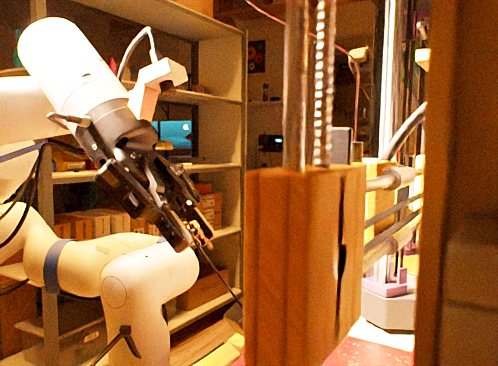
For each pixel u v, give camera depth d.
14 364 1.726
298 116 0.151
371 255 0.251
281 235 0.143
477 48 0.125
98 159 0.424
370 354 0.412
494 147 0.124
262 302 0.149
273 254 0.145
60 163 1.722
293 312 0.143
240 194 2.600
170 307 2.351
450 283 0.089
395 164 0.331
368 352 0.416
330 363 0.394
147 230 2.006
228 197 2.653
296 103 0.150
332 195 0.154
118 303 0.605
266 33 4.125
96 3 1.969
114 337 0.623
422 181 0.125
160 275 0.634
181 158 4.818
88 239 1.709
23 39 0.450
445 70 0.119
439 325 0.130
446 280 0.090
